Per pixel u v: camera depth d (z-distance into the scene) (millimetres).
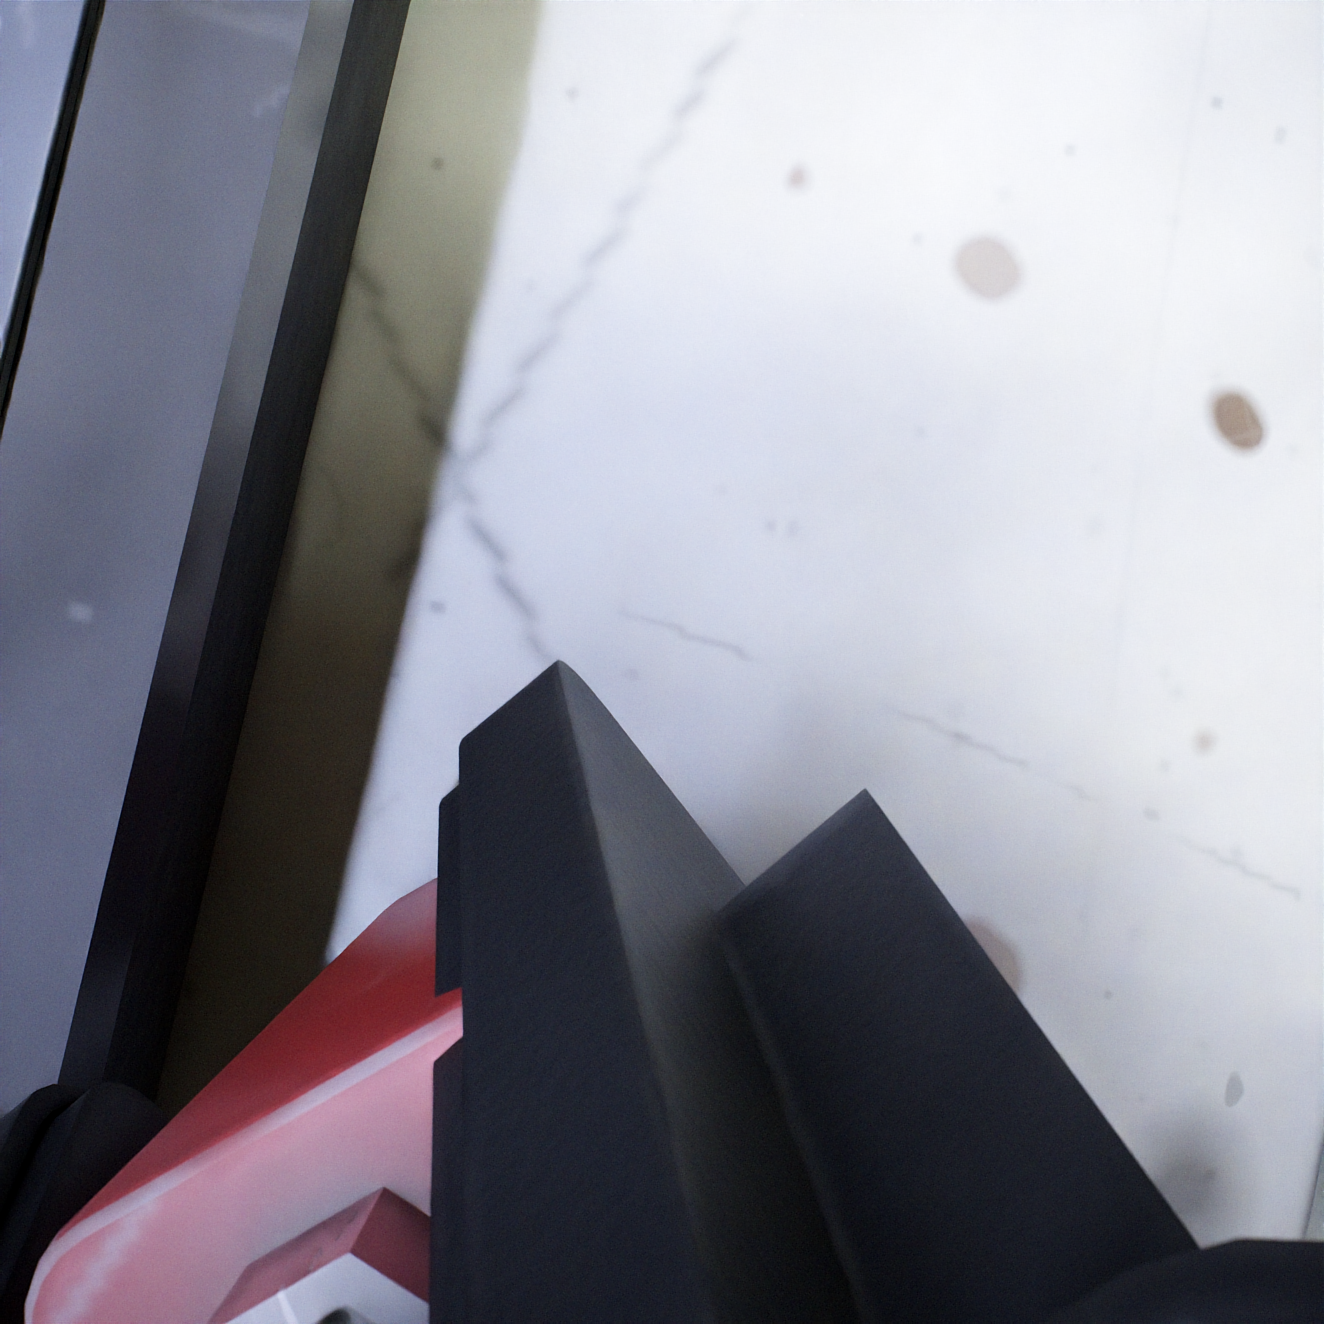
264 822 81
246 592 72
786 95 84
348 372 82
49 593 65
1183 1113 85
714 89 84
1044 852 84
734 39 84
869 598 84
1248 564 86
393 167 83
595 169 84
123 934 66
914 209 85
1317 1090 85
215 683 70
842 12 85
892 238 85
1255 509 86
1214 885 85
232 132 66
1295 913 85
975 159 85
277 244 67
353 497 82
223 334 66
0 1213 50
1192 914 85
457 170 83
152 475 66
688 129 84
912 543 84
